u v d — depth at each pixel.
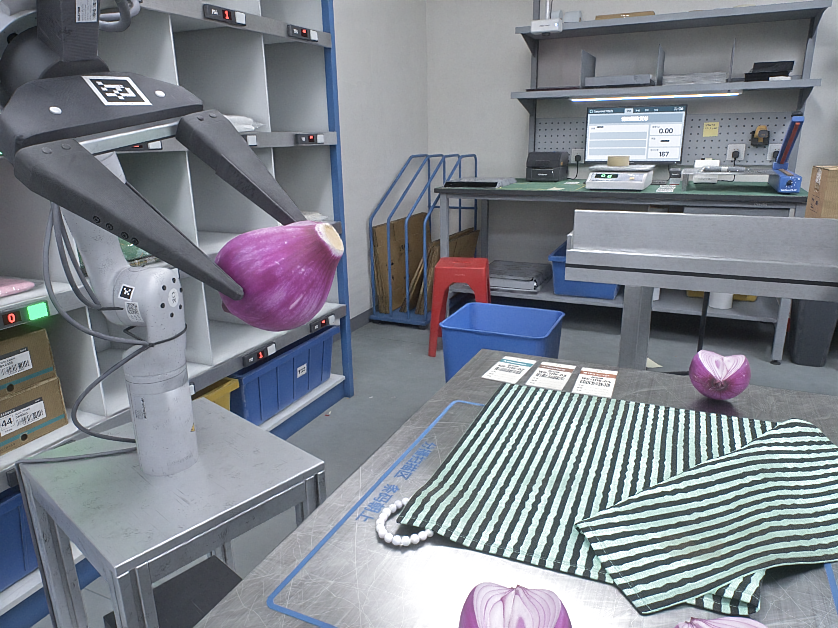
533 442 0.677
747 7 2.850
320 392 2.412
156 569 0.806
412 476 0.618
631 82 3.115
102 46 1.672
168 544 0.810
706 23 3.166
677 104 3.450
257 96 1.942
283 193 0.393
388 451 0.667
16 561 1.386
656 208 3.125
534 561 0.490
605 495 0.577
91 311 1.928
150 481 0.948
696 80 3.001
